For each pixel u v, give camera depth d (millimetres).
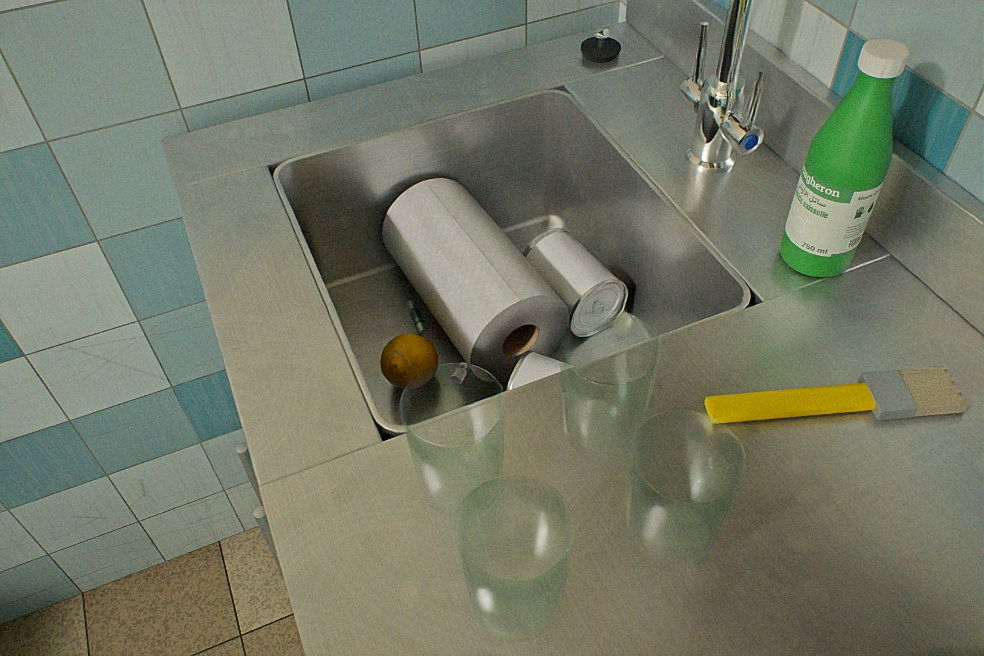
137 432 1319
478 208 982
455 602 569
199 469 1439
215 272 797
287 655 1451
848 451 640
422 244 945
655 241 894
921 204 729
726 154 866
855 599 562
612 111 957
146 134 993
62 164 976
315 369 712
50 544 1416
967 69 670
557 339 936
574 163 1028
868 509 606
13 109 913
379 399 932
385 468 643
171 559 1581
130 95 954
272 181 890
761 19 880
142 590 1541
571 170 1044
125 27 902
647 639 548
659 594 568
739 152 823
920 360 698
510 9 1076
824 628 549
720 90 814
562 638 550
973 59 663
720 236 809
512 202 1091
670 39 1011
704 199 847
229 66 977
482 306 867
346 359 719
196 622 1496
